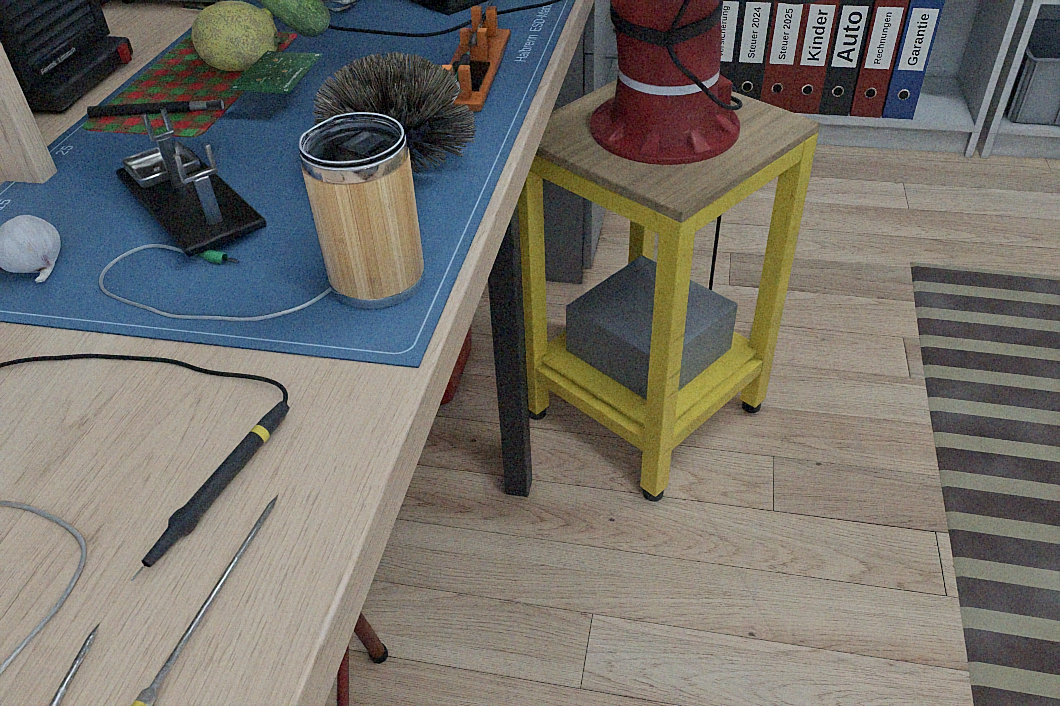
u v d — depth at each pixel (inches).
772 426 62.73
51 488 21.45
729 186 45.05
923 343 68.48
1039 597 51.59
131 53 40.41
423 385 23.68
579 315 57.44
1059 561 53.36
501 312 48.39
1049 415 62.28
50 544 20.20
